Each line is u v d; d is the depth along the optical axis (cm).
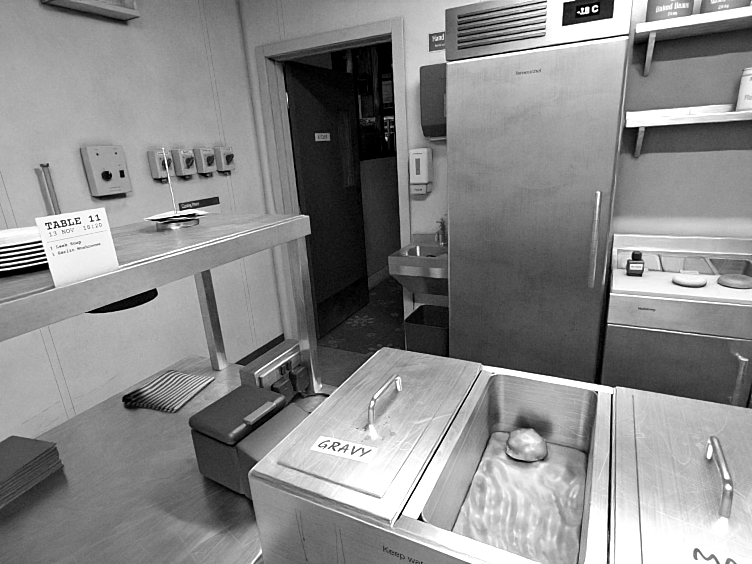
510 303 181.7
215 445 74.1
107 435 94.4
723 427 50.3
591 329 169.9
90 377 214.7
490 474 60.2
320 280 342.9
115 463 85.6
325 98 328.6
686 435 49.4
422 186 244.9
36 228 70.0
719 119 164.9
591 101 147.9
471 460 58.4
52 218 50.1
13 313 46.8
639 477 44.0
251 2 270.9
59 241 50.9
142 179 229.4
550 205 163.5
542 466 60.5
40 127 186.9
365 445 51.2
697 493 41.6
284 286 328.2
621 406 55.8
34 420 194.7
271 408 77.7
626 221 213.6
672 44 186.3
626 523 39.3
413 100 243.3
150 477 81.2
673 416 52.8
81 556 65.9
